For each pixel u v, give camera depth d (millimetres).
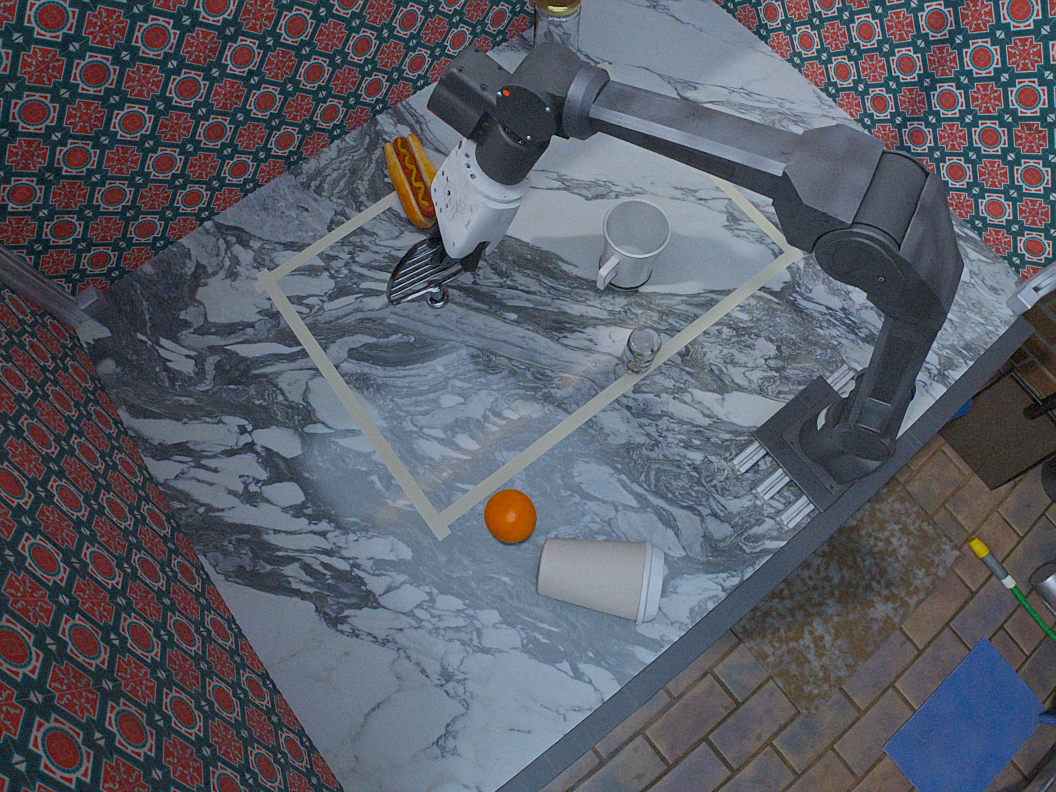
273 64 749
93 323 832
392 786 658
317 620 713
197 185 819
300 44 751
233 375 807
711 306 836
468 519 750
